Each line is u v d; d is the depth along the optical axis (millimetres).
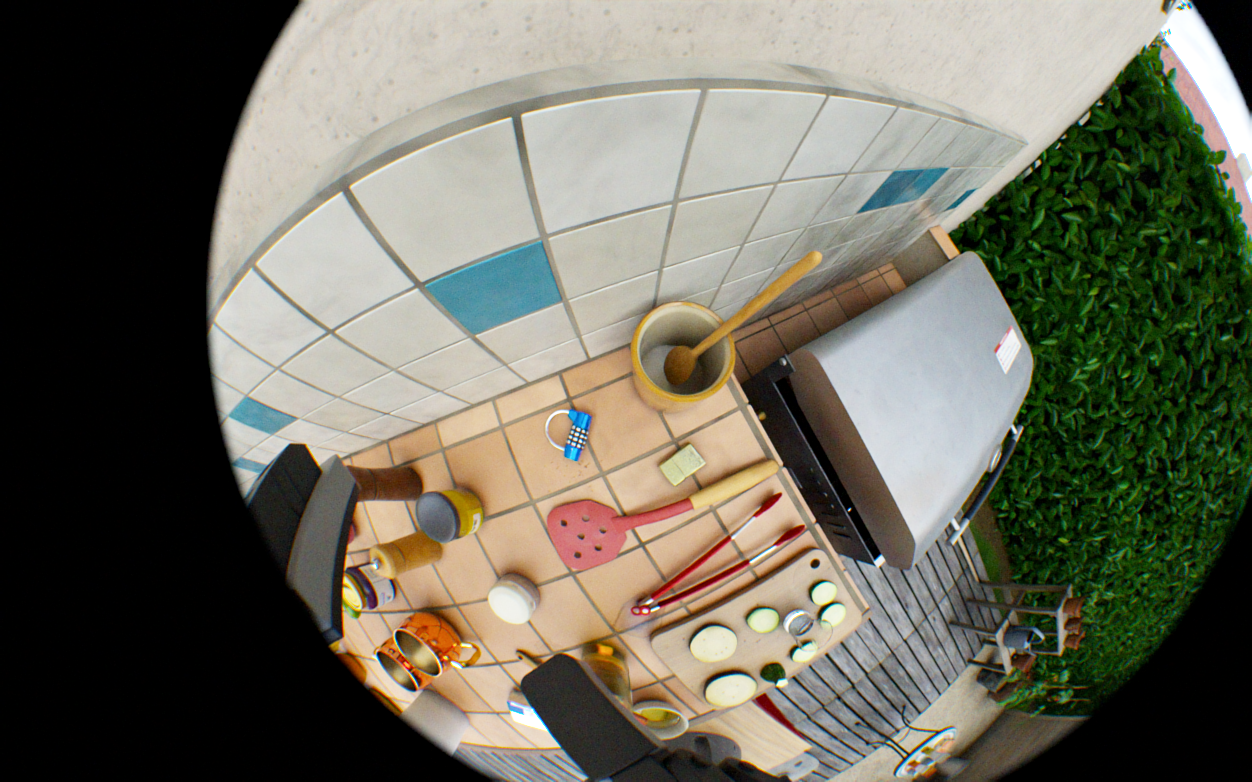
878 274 1009
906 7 163
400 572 132
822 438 484
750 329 777
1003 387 548
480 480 312
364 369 149
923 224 781
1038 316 1181
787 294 704
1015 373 584
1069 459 1051
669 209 240
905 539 373
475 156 110
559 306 276
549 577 288
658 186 210
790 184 294
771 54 177
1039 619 1069
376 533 181
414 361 197
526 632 227
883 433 414
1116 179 648
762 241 385
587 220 201
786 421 561
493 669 158
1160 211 486
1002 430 523
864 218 494
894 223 618
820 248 523
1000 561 1410
